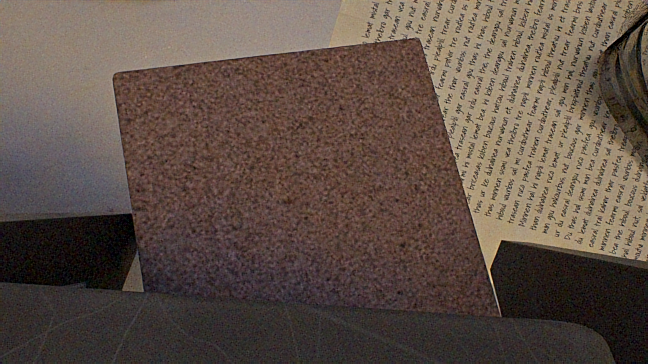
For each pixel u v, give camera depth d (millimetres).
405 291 114
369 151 120
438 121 126
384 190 119
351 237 115
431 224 119
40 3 379
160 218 108
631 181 388
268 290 108
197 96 116
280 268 110
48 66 381
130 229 120
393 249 116
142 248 106
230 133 115
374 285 113
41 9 380
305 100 121
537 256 103
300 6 381
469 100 385
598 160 387
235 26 381
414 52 129
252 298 107
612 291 77
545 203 388
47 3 379
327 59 125
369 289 112
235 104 117
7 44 380
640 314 70
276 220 112
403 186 120
